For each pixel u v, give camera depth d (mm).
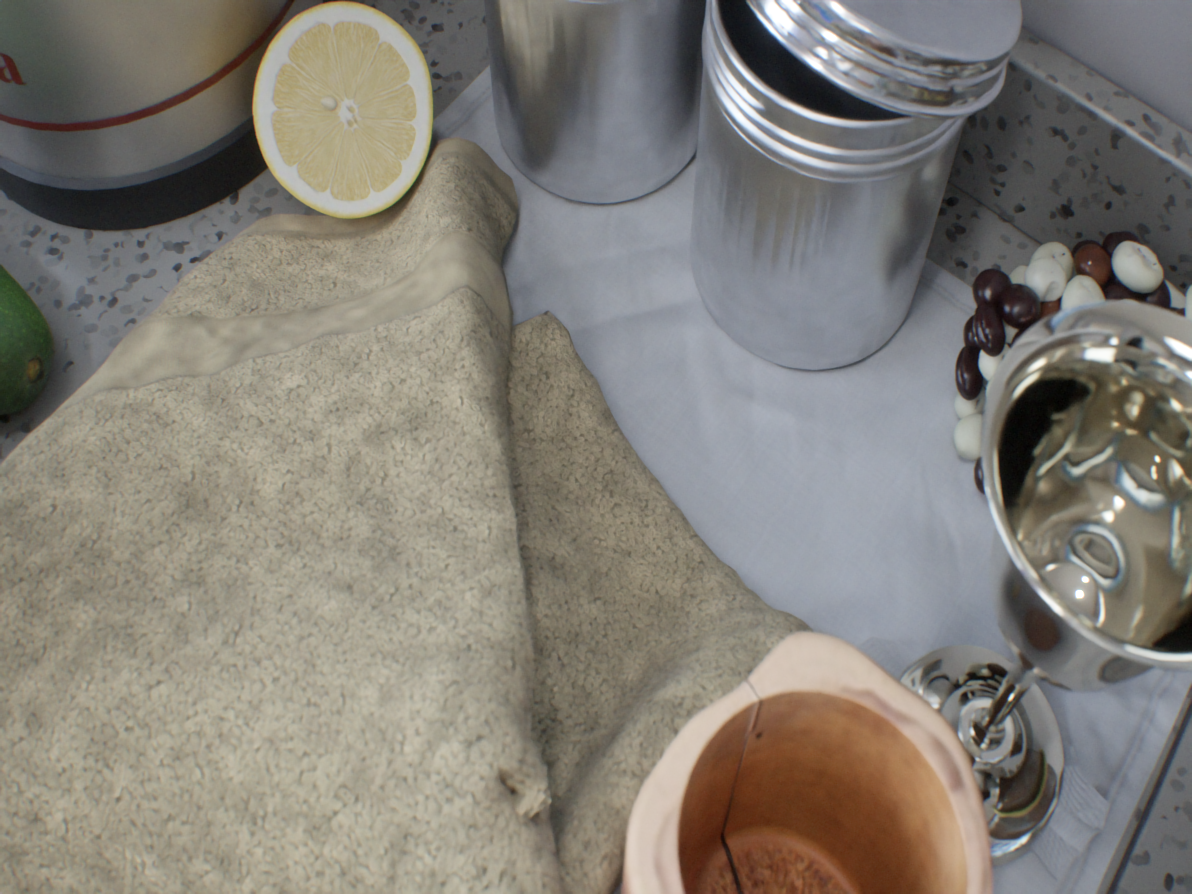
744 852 329
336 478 336
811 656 262
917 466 395
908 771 263
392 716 276
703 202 391
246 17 407
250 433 347
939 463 396
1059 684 262
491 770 261
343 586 307
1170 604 266
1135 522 276
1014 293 374
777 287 381
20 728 300
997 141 422
